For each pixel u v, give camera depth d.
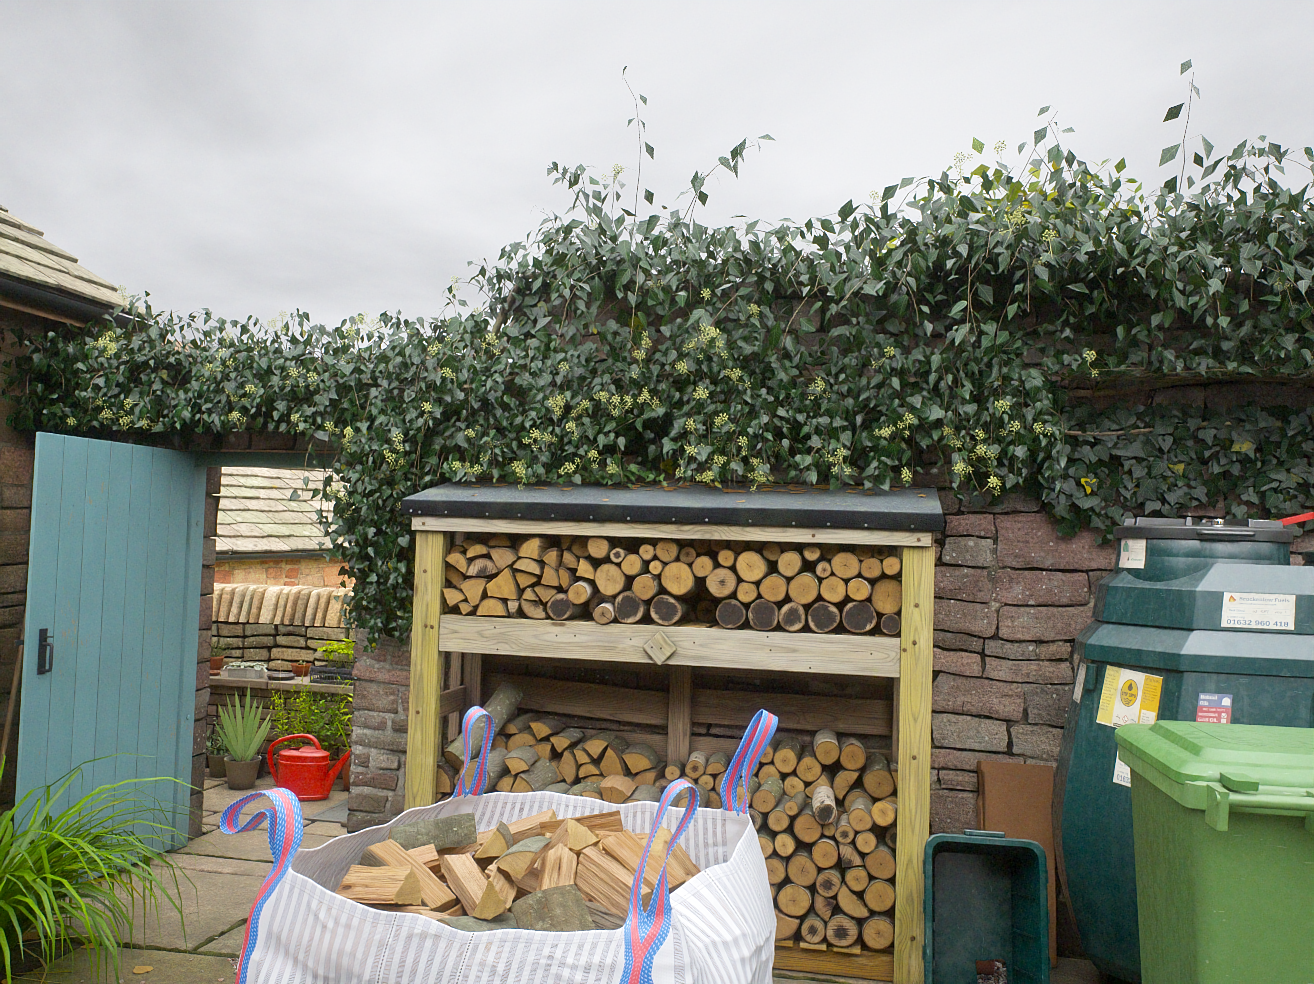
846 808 4.175
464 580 4.341
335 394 4.648
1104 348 4.335
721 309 4.162
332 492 4.676
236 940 4.108
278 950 2.168
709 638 4.063
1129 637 3.628
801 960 3.980
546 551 4.199
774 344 4.162
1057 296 3.963
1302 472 4.109
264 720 6.965
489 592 4.243
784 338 4.163
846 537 3.950
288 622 7.405
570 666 4.656
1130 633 3.636
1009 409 4.081
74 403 5.231
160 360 4.848
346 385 4.733
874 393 4.332
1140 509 4.269
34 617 4.334
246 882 4.787
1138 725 3.015
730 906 2.315
